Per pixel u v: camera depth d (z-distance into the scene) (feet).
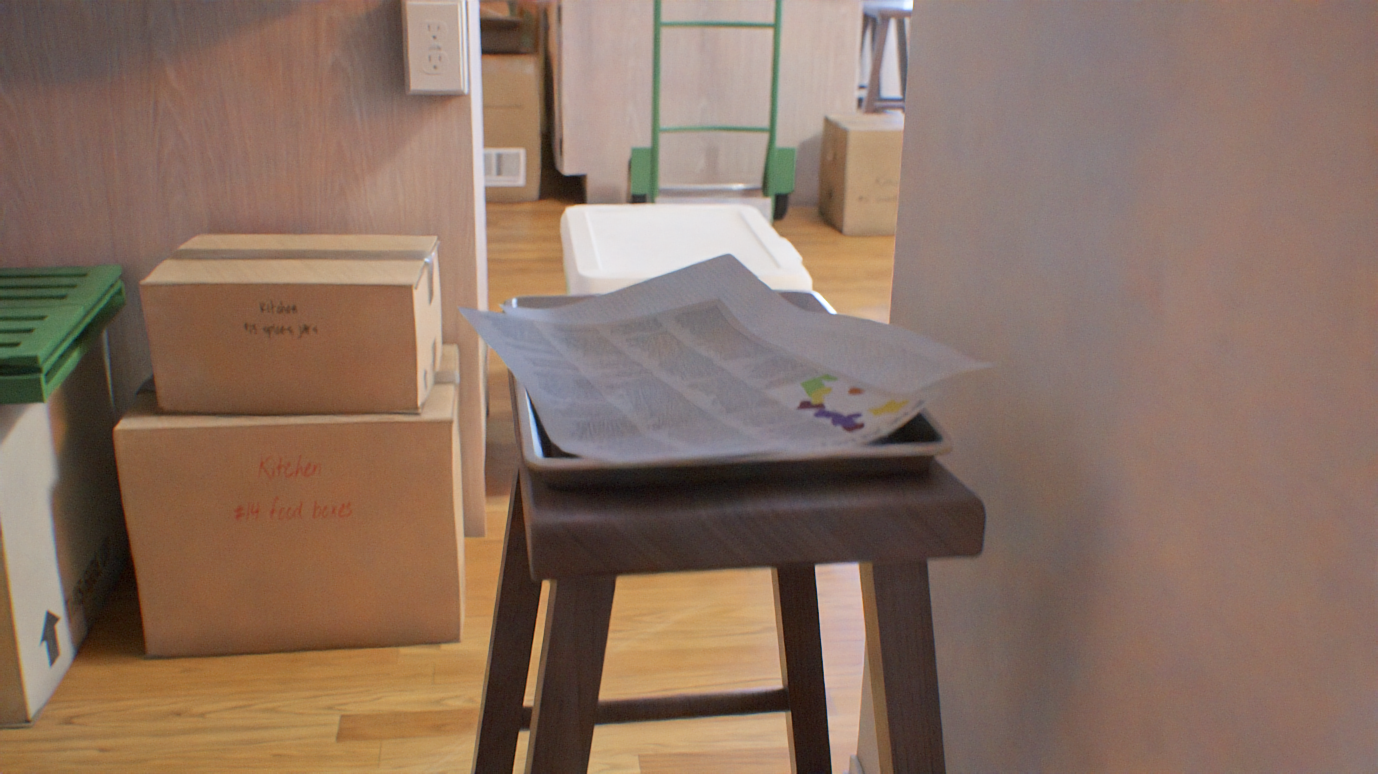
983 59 3.245
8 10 5.753
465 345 6.504
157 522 5.495
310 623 5.739
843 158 13.183
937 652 3.709
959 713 3.534
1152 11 2.388
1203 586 2.255
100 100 5.921
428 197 6.243
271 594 5.669
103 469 6.158
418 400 5.546
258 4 5.870
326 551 5.639
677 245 7.539
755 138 14.276
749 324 3.302
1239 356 2.127
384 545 5.669
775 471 2.446
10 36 5.789
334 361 5.446
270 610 5.693
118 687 5.488
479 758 3.746
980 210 3.289
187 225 6.149
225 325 5.375
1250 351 2.095
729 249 7.478
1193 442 2.278
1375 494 1.797
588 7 13.613
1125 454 2.534
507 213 13.976
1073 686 2.798
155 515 5.484
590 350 3.085
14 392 4.875
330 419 5.475
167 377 5.445
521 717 3.713
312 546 5.623
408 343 5.447
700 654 5.828
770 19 13.879
